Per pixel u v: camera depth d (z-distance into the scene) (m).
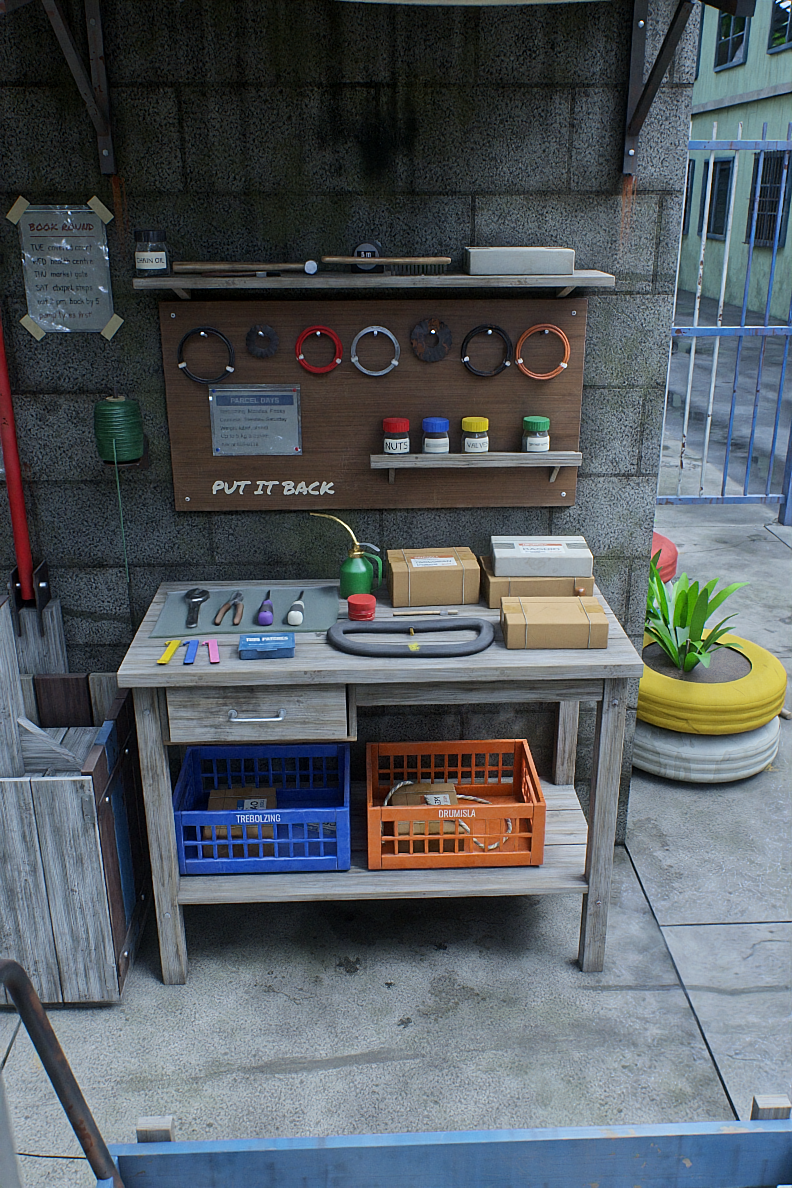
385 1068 2.137
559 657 2.110
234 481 2.427
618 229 2.277
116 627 2.567
